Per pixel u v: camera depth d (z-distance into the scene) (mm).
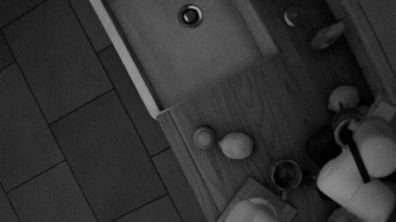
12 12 2228
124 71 2177
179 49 1496
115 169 2260
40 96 2271
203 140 1189
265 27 1230
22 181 2358
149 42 1510
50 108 2271
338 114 913
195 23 1472
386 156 630
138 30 1510
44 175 2331
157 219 2262
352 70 1166
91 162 2276
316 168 1228
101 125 2238
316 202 1242
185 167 1295
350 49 1158
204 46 1479
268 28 1218
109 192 2284
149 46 1512
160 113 1325
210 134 1189
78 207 2325
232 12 1444
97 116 2235
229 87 1238
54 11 2190
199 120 1268
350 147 666
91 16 2162
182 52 1496
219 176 1282
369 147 638
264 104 1228
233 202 1274
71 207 2332
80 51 2199
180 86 1515
